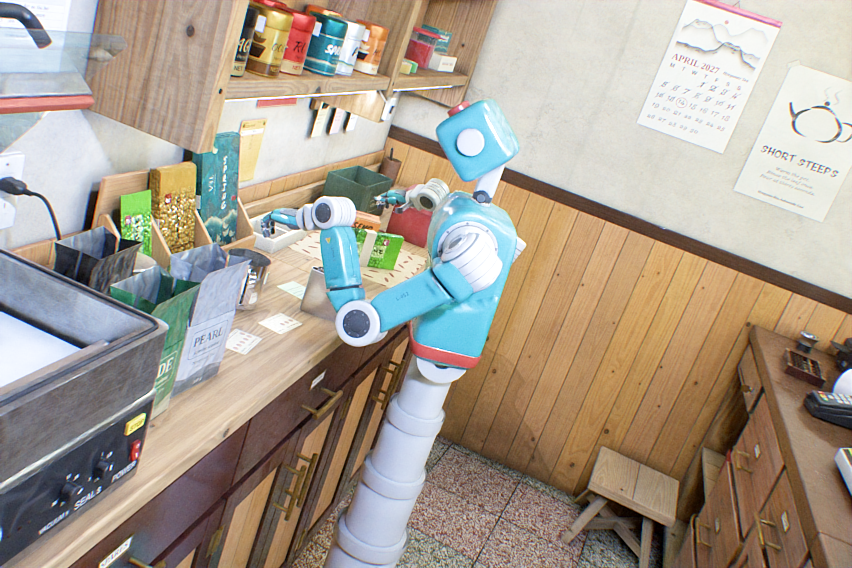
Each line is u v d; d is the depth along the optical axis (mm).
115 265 1213
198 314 1264
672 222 2894
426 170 3091
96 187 1524
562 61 2871
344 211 1471
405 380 1666
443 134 1460
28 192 1230
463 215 1479
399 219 2457
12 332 1001
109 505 1030
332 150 2613
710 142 2792
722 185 2818
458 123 1448
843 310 2789
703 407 3005
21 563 903
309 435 1850
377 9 2088
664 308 2961
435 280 1411
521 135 2971
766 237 2817
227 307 1339
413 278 1427
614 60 2822
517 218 3035
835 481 1826
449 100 2954
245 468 1467
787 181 2755
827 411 2164
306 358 1566
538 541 2874
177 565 1331
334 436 2064
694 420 3026
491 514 2936
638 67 2805
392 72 2115
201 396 1328
